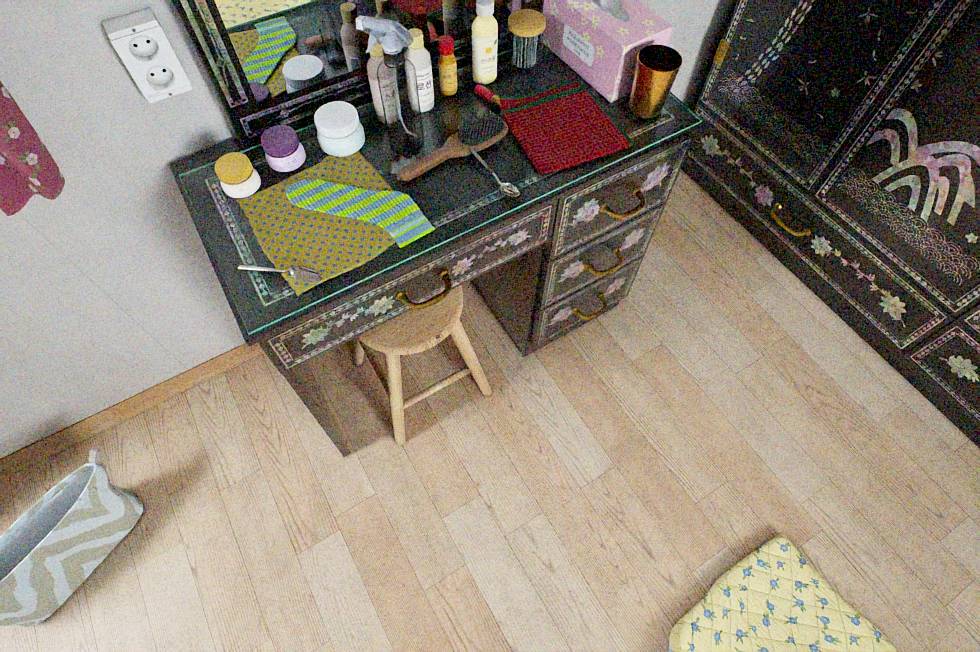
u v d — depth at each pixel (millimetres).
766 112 1524
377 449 1464
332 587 1298
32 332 1156
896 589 1298
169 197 1088
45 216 987
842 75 1302
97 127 921
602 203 1111
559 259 1199
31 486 1415
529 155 1012
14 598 1159
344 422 1501
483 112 1028
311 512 1383
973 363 1338
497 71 1153
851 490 1412
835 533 1360
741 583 1283
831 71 1320
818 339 1632
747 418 1509
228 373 1574
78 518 1207
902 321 1450
